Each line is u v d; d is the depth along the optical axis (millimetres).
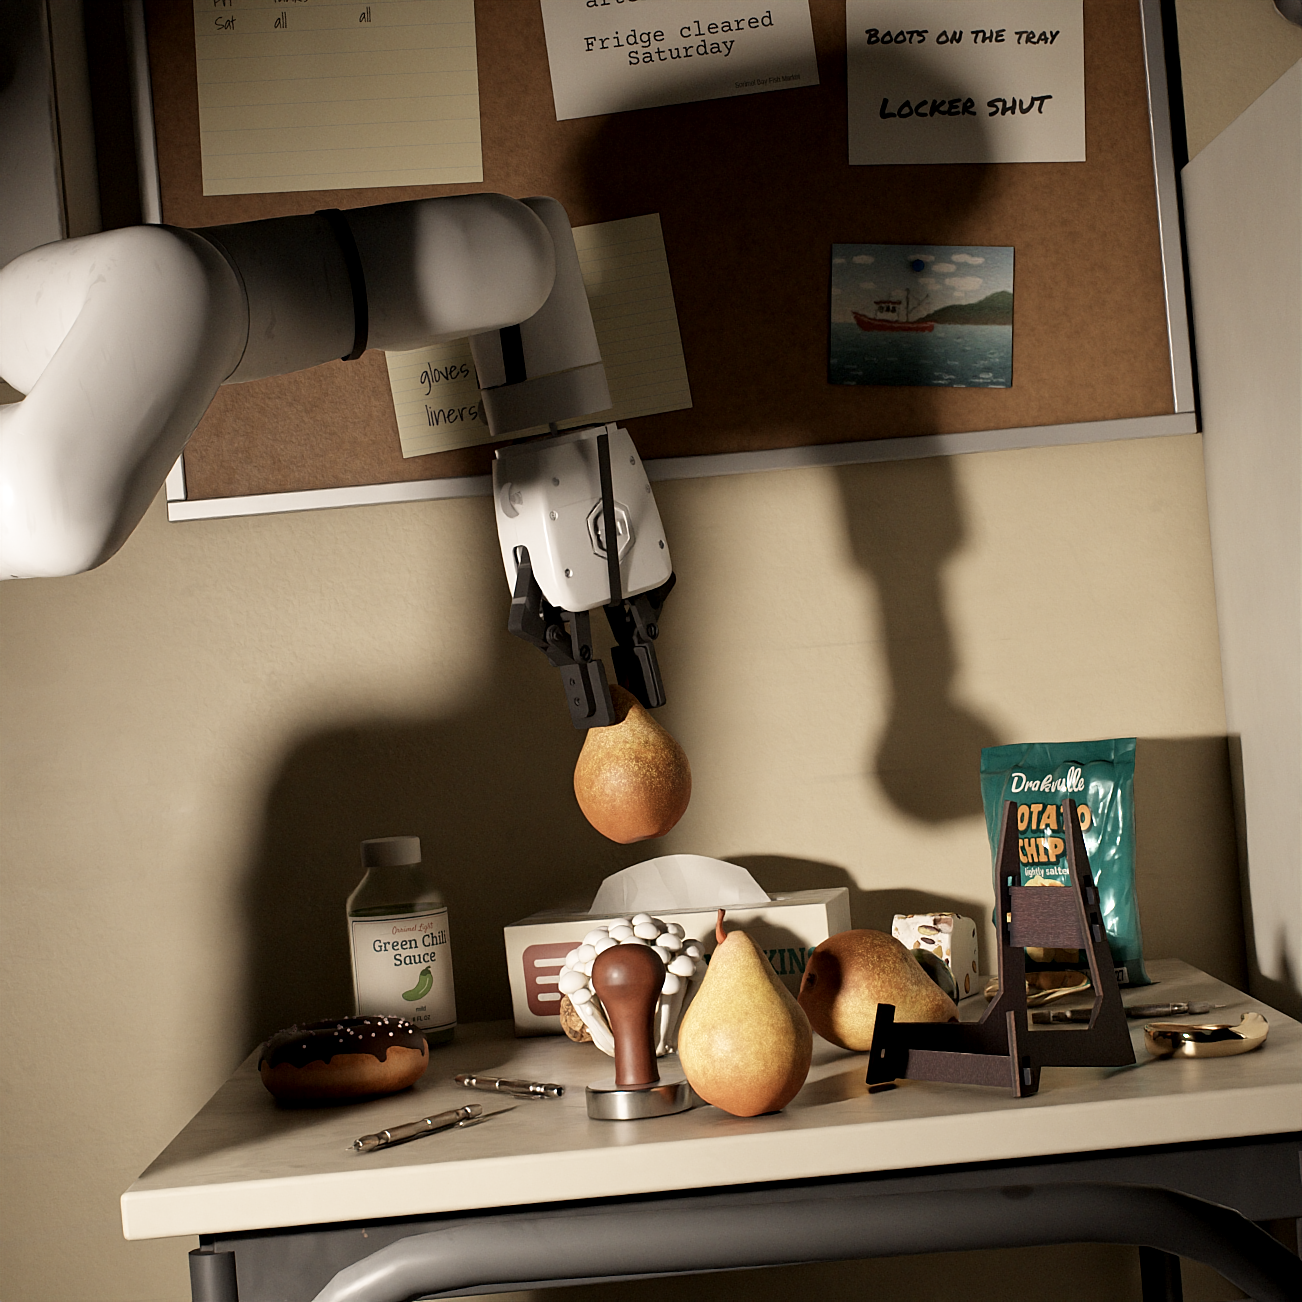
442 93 2117
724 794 2136
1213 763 2141
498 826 2134
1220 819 2141
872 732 2137
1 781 2128
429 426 2117
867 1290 2138
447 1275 1059
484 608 2133
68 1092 2130
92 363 1415
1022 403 2124
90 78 2128
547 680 2134
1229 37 2140
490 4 2118
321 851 2132
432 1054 1944
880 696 2137
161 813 2130
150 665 2130
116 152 2128
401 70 2116
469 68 2117
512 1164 1507
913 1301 2139
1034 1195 1042
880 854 2138
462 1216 1539
